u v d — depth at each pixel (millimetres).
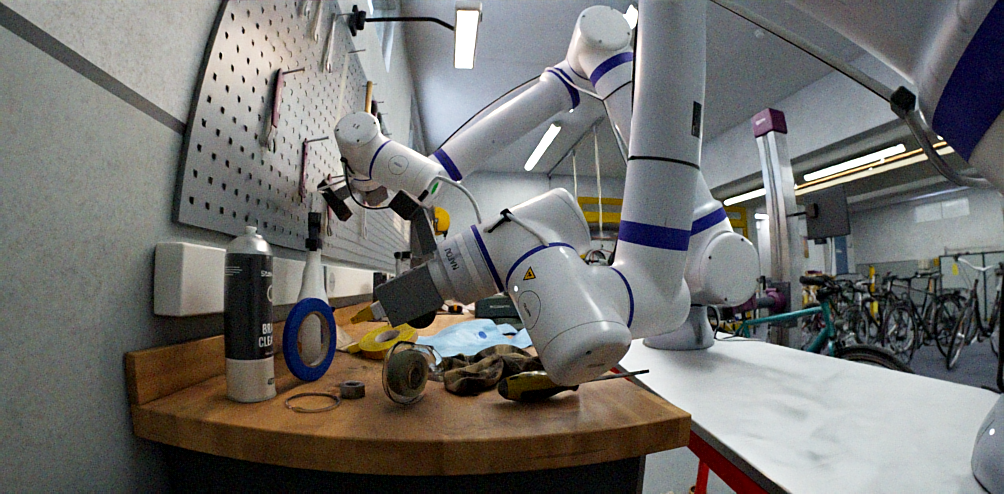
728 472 293
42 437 159
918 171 2688
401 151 741
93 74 218
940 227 5046
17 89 142
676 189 408
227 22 417
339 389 450
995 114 65
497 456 315
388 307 459
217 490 302
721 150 3969
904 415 246
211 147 435
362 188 857
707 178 4287
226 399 353
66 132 199
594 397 430
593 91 917
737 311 1766
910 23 92
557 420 359
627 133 759
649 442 332
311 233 591
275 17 562
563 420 358
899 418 244
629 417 352
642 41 419
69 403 196
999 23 51
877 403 297
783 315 1442
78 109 209
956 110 84
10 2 117
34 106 161
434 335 937
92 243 244
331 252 1035
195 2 349
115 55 241
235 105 485
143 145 310
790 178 1815
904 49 104
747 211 6394
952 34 70
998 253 2831
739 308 1752
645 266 429
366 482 326
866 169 3486
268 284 397
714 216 676
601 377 453
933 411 228
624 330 344
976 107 73
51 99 176
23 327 160
